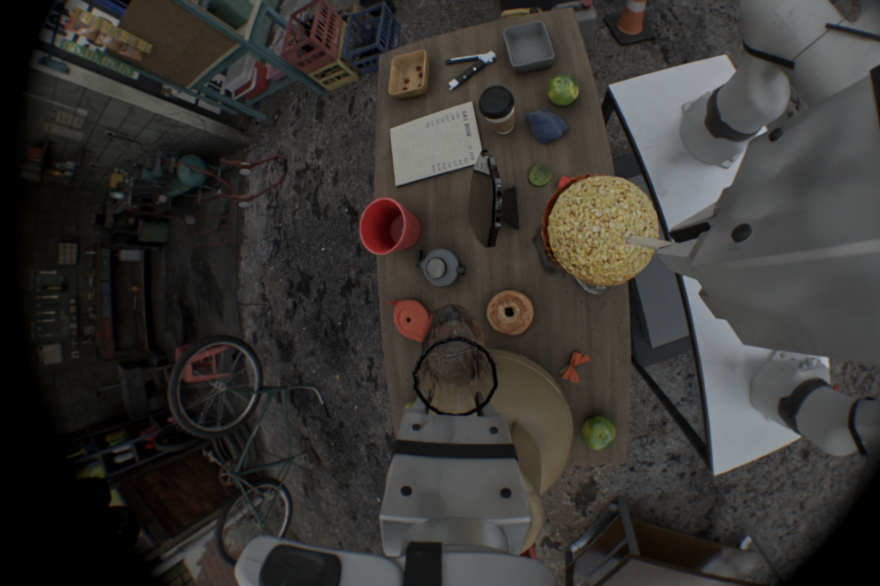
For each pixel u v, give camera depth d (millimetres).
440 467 127
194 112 1717
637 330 1139
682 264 102
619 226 172
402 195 611
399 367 573
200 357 1779
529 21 574
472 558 63
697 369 503
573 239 186
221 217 2239
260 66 1791
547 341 500
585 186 194
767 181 61
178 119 1527
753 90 304
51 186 1608
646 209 177
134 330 2552
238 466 1131
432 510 99
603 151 507
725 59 515
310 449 1686
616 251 174
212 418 2150
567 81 479
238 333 2047
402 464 125
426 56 597
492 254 545
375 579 54
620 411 446
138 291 2495
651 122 562
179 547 873
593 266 184
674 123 546
